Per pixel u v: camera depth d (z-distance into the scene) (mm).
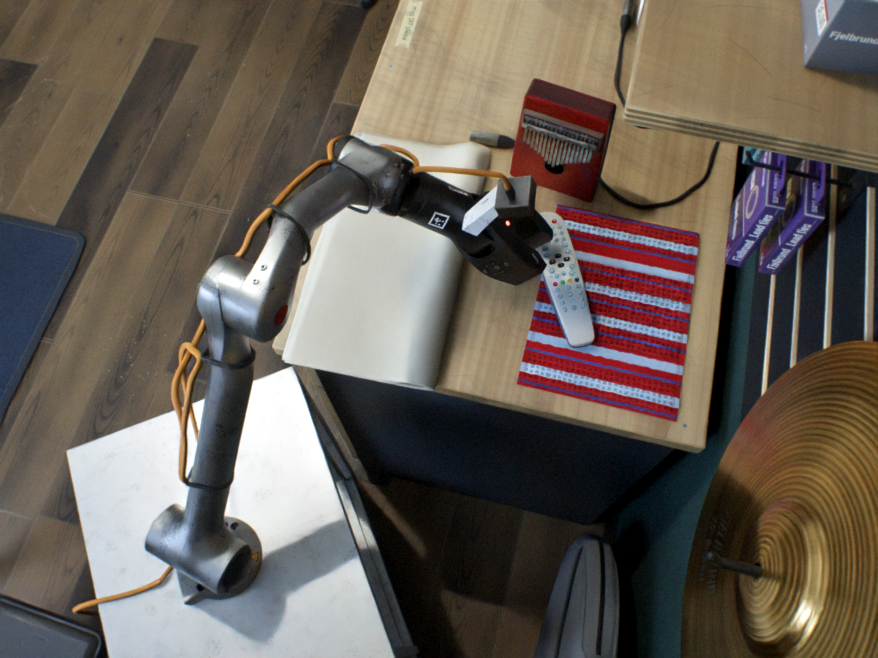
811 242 770
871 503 477
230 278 690
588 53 1227
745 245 747
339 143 827
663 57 498
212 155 2139
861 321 613
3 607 1178
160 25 2351
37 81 2271
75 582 1671
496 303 1046
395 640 1471
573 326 1002
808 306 739
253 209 2062
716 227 1088
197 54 2297
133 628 940
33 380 1872
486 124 1172
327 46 2296
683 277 1052
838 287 675
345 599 949
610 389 988
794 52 498
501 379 1001
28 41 2340
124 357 1891
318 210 740
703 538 707
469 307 1045
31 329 1924
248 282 685
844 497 503
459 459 1415
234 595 947
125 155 2147
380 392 1143
